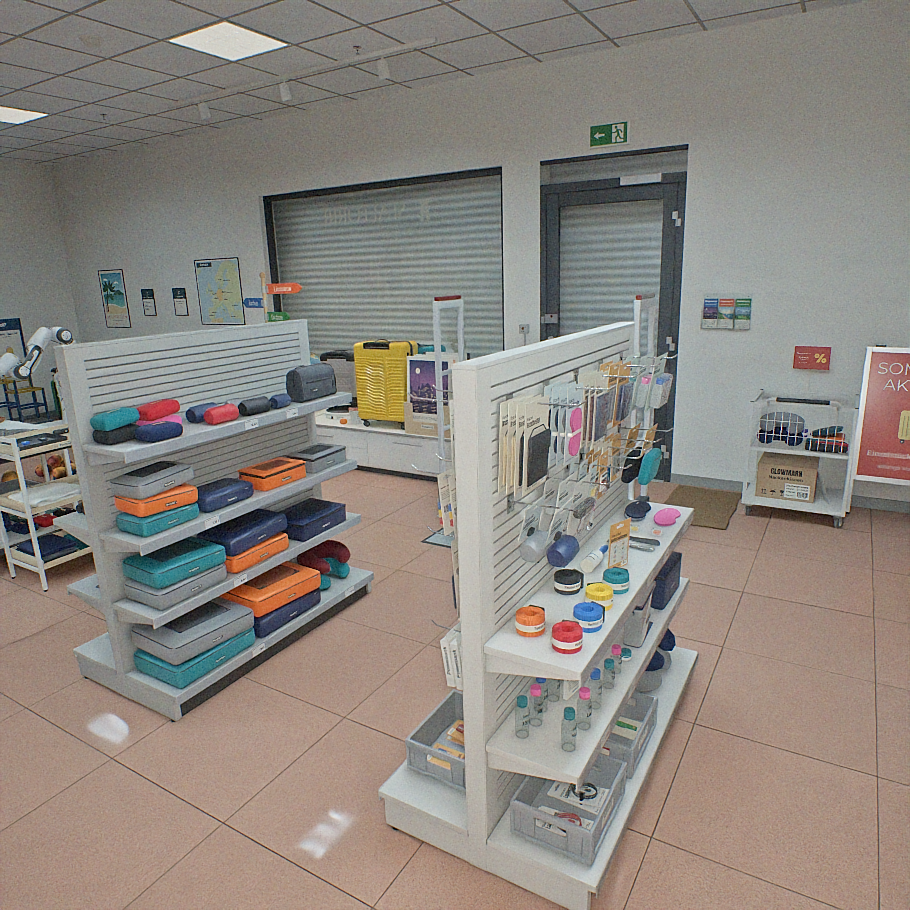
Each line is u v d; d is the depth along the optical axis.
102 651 2.853
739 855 1.909
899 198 4.073
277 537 3.013
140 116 6.149
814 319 4.479
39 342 4.582
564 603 1.876
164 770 2.322
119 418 2.406
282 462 3.110
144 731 2.530
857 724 2.436
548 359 1.838
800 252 4.423
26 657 3.059
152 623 2.475
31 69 4.658
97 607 2.691
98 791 2.230
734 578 3.623
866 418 4.366
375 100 5.780
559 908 1.769
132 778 2.287
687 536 4.210
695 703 2.595
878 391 4.317
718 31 4.344
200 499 2.683
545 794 1.981
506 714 1.862
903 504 4.464
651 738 2.221
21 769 2.339
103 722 2.588
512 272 5.524
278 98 5.740
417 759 2.088
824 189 4.264
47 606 3.547
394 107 5.703
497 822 1.896
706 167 4.587
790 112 4.254
